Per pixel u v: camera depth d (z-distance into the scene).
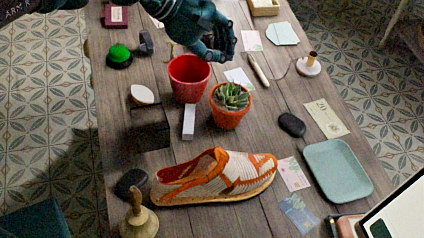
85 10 1.282
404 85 2.538
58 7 0.570
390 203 0.650
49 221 0.977
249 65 1.194
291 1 2.968
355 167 1.001
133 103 1.071
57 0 0.549
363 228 0.703
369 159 1.028
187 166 0.896
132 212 0.821
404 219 0.625
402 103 2.442
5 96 2.213
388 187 0.983
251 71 1.183
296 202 0.935
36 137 2.072
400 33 2.509
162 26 1.268
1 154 1.994
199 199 0.898
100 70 1.133
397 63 2.658
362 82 2.521
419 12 3.036
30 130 2.094
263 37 1.279
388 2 3.074
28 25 2.572
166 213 0.892
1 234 0.662
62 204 1.865
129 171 0.927
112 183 0.925
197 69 1.087
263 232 0.885
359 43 2.747
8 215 0.976
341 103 1.136
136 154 0.977
